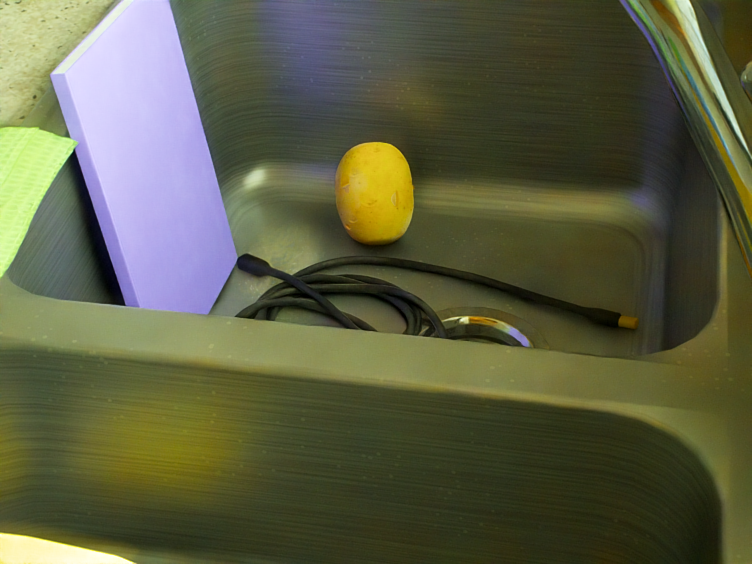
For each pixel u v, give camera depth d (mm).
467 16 1007
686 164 987
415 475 674
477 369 646
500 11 999
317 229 1072
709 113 589
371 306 994
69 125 804
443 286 1010
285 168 1111
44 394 692
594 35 996
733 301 680
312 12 1030
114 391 681
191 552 741
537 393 632
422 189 1094
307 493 698
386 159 1014
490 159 1072
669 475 625
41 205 794
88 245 859
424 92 1049
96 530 748
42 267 798
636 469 638
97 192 827
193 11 1014
